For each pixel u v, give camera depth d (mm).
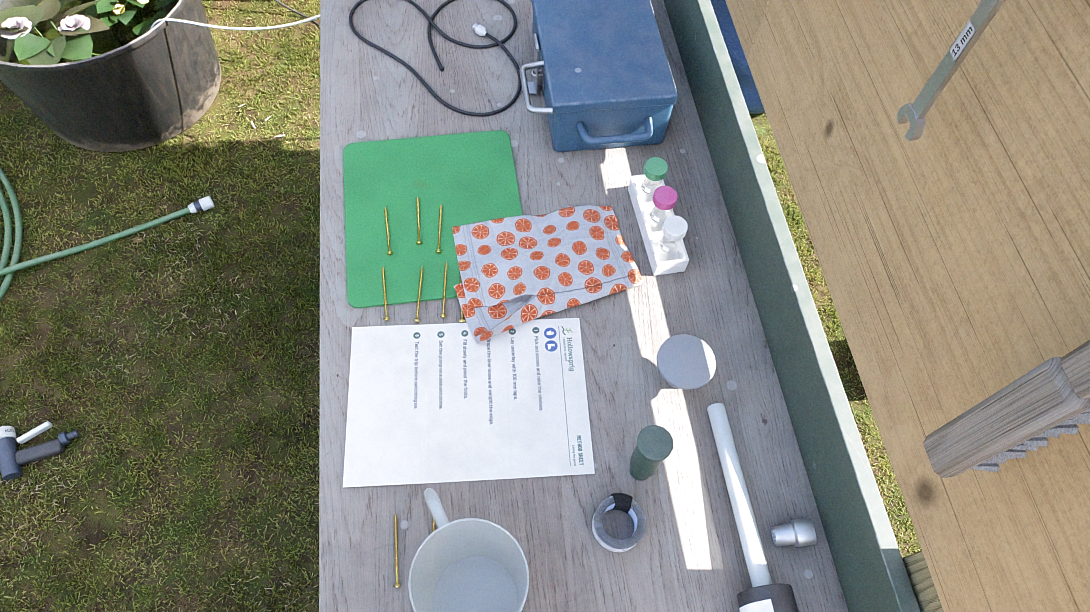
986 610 615
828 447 849
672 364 911
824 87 791
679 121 1172
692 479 906
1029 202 524
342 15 1252
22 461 1730
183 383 1865
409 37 1234
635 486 900
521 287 996
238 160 2194
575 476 902
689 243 1066
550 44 1089
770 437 935
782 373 955
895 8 654
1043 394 442
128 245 2045
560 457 910
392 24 1247
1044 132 504
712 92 1104
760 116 2352
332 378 949
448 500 883
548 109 1037
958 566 646
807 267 2097
